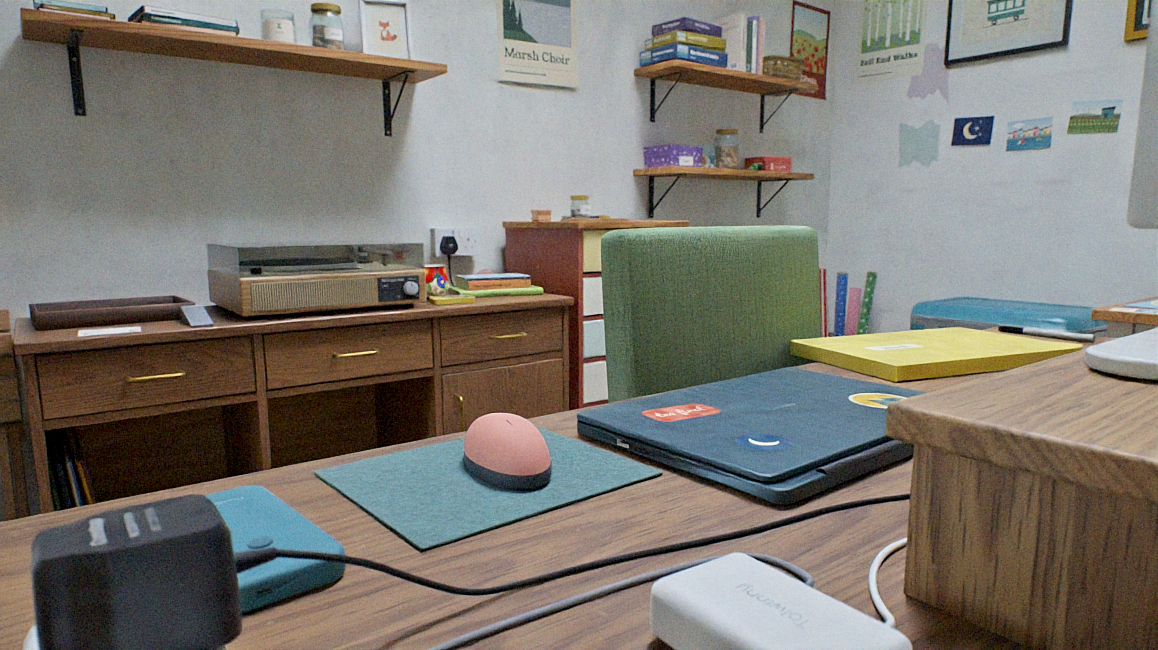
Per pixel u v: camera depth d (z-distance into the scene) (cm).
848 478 52.3
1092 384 39.4
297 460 197.2
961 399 36.3
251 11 180.5
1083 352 48.6
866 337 103.5
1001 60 267.4
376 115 202.3
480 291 194.1
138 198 171.3
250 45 163.3
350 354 158.4
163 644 25.7
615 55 248.6
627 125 255.5
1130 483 27.9
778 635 28.3
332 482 52.3
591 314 203.4
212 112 178.2
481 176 224.1
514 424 53.8
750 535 44.1
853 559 40.9
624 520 46.3
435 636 33.5
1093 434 30.4
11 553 42.0
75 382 132.1
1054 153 256.6
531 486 50.3
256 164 185.6
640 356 83.2
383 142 204.5
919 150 295.0
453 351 177.2
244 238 186.1
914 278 301.9
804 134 313.9
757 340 97.2
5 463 153.3
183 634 26.1
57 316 140.6
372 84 200.6
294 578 36.8
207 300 182.8
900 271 306.5
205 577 26.3
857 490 51.2
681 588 31.9
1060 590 31.1
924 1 287.4
